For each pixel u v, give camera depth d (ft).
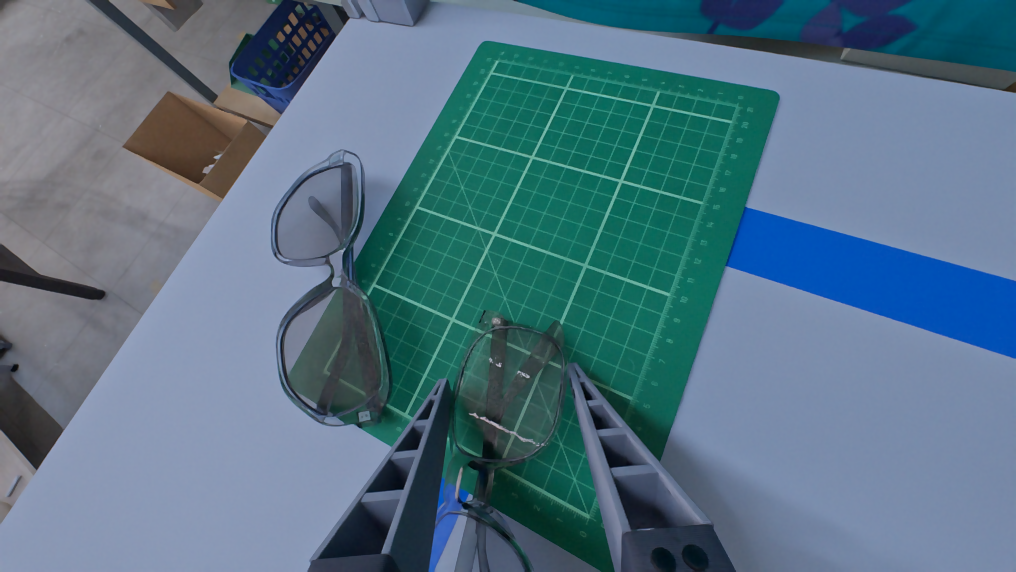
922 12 0.490
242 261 0.658
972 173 0.475
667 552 0.216
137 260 4.672
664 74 0.601
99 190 5.244
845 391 0.428
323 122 0.728
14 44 7.117
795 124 0.542
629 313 0.494
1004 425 0.392
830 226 0.488
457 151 0.632
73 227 5.104
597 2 0.637
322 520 0.494
